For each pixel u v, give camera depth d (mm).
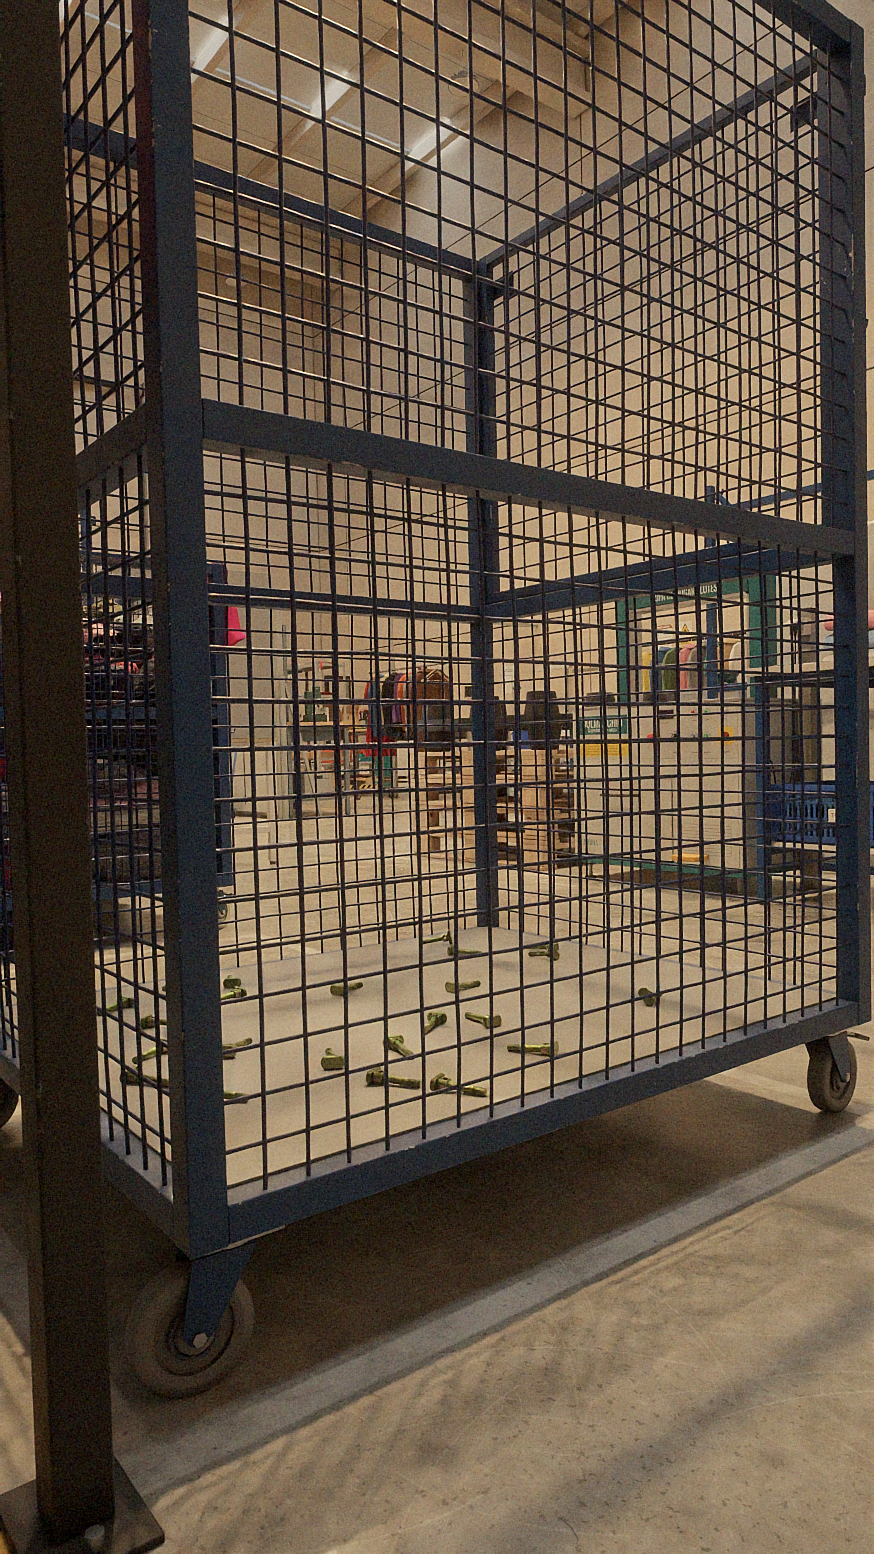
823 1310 1098
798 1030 1521
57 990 778
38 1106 772
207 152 15550
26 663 760
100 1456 804
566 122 1199
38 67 759
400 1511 823
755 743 3789
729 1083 1832
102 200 15231
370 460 1032
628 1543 785
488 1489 845
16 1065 1398
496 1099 1205
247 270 17942
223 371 17689
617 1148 1551
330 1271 1205
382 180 16273
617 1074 1298
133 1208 1386
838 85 1586
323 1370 1013
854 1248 1229
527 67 12356
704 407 1850
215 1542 796
